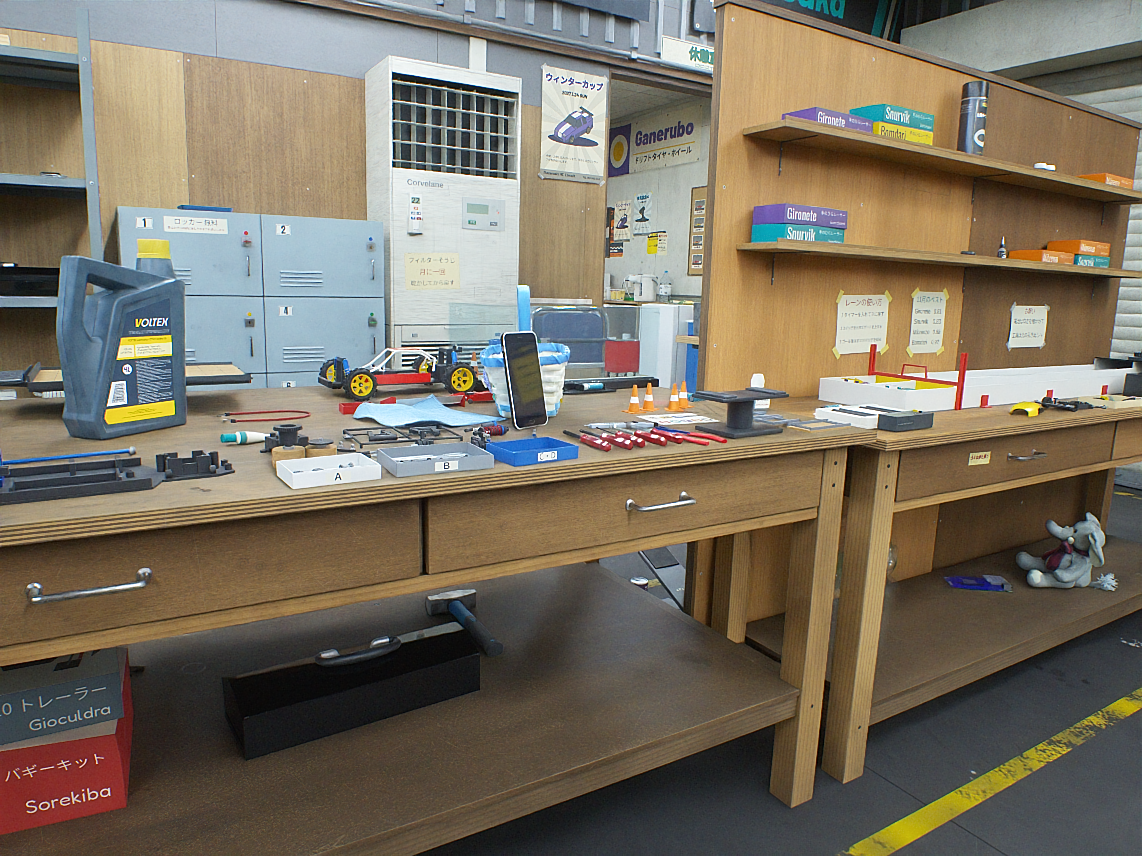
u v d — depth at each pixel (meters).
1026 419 1.665
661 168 7.415
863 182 1.932
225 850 0.977
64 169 2.758
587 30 3.728
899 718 1.799
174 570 0.828
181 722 1.260
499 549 1.036
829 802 1.492
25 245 2.737
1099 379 2.113
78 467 0.907
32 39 2.640
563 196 3.832
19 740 0.988
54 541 0.764
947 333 2.219
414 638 1.381
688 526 1.205
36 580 0.762
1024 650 1.873
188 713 1.287
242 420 1.260
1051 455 1.756
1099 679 1.998
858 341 2.018
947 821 1.440
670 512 1.181
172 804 1.059
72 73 2.536
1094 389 2.107
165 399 1.188
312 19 3.102
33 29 2.637
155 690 1.355
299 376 2.889
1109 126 2.502
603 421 1.369
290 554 0.891
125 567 0.803
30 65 2.461
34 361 2.812
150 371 1.159
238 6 2.956
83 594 0.756
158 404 1.178
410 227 3.100
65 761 1.003
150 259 1.166
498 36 3.488
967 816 1.455
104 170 2.824
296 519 0.888
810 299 1.903
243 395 1.553
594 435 1.205
